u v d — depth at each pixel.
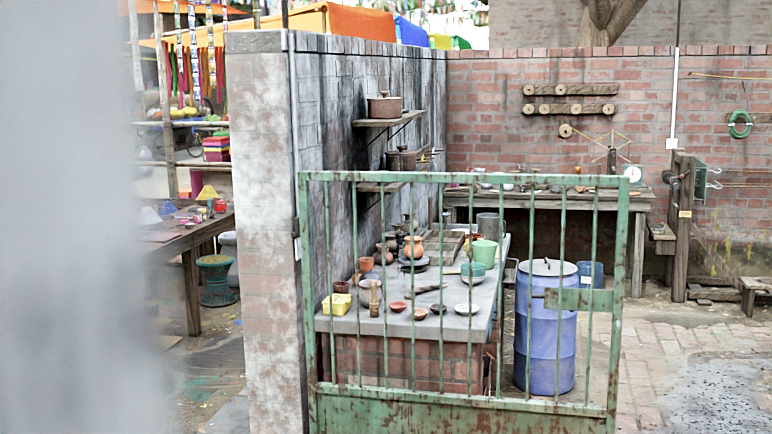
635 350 4.454
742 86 5.530
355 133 3.326
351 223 3.307
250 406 2.764
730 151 5.655
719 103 5.597
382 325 2.667
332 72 2.964
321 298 2.917
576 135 5.915
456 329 2.601
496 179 2.306
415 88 4.736
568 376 3.863
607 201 5.302
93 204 0.160
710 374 4.071
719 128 5.637
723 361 4.244
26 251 0.140
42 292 0.145
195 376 4.191
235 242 5.791
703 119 5.653
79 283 0.156
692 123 5.680
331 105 2.959
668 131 5.735
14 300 0.137
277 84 2.453
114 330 0.170
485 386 3.205
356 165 3.361
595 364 4.253
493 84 5.984
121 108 0.170
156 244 0.187
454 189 5.575
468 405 2.502
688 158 5.075
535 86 5.878
